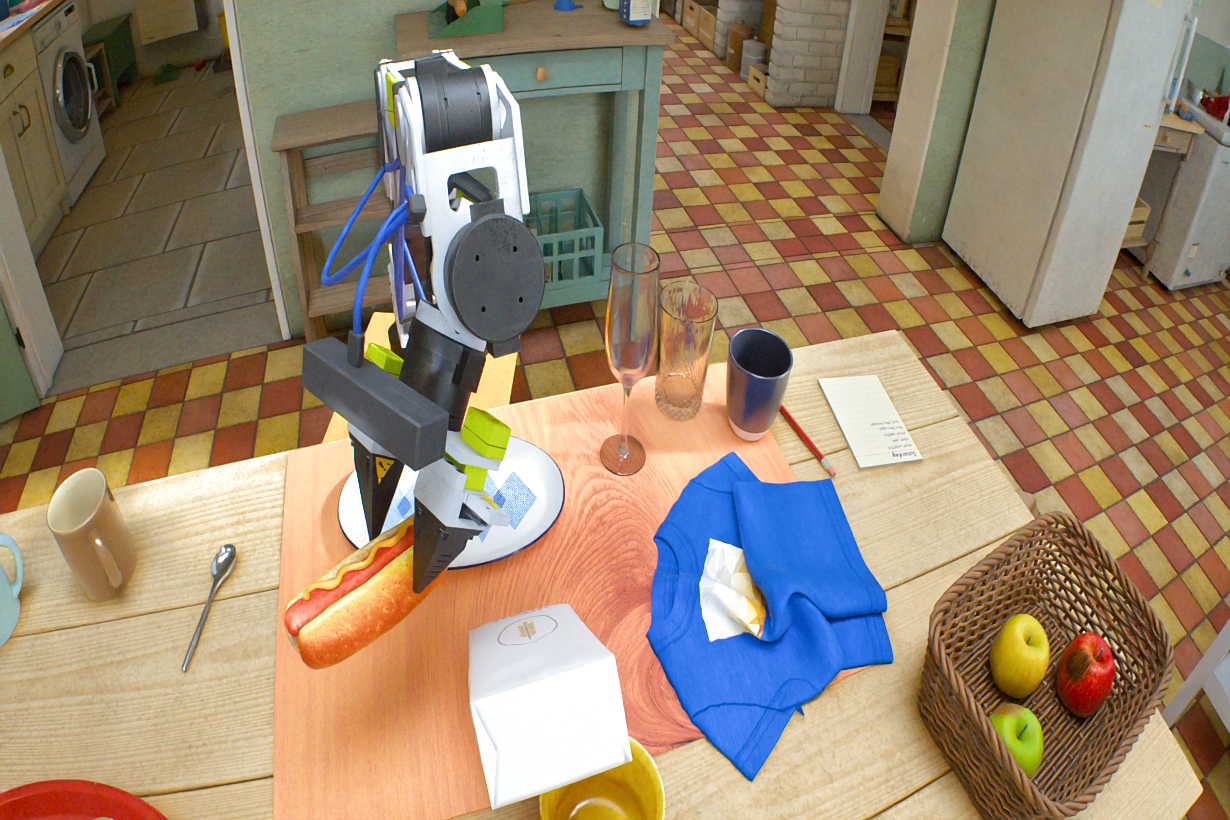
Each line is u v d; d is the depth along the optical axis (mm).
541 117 2166
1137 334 2695
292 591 658
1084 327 2672
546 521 728
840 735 594
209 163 3246
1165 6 1853
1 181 1708
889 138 3910
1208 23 2876
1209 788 1254
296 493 745
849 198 3248
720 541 734
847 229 3022
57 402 1971
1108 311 2800
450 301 428
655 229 2872
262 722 563
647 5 1754
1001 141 2519
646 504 770
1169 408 2326
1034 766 513
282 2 1701
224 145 3404
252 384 2093
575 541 730
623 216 2460
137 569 653
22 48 2325
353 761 549
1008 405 2250
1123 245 2914
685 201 3066
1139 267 3197
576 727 419
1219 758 1307
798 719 605
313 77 1847
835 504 780
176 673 580
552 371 2214
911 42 2692
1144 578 1728
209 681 581
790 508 766
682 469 809
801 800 553
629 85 1852
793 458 834
